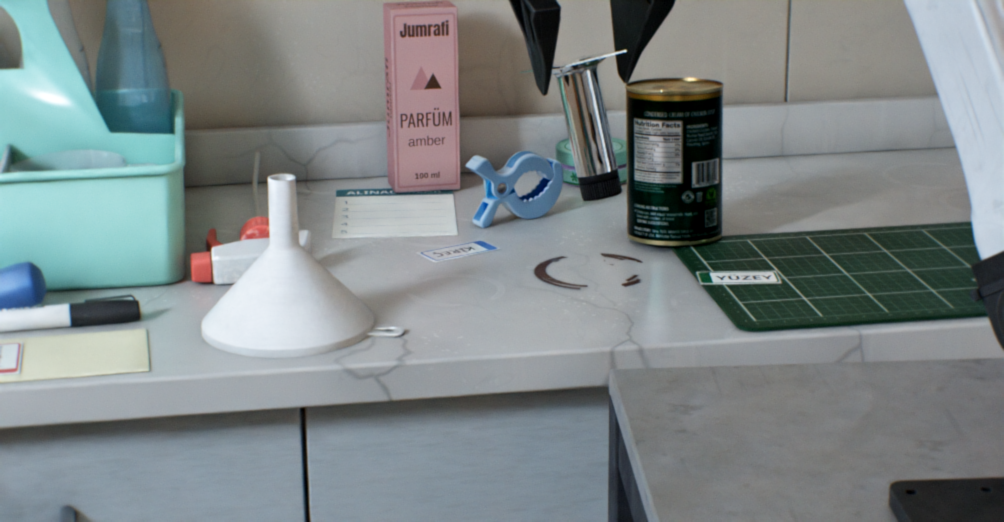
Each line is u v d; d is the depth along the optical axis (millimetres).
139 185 1442
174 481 1331
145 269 1462
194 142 1730
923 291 1433
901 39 1831
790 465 1063
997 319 969
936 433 1104
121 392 1284
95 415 1286
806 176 1759
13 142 1531
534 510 1384
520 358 1324
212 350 1335
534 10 1270
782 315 1384
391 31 1669
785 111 1815
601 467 1382
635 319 1389
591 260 1524
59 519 1307
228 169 1743
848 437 1100
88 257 1452
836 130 1829
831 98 1838
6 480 1311
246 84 1740
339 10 1734
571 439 1371
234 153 1739
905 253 1523
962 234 1570
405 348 1336
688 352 1344
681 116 1514
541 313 1403
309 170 1756
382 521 1366
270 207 1346
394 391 1316
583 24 1775
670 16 1787
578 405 1364
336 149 1754
